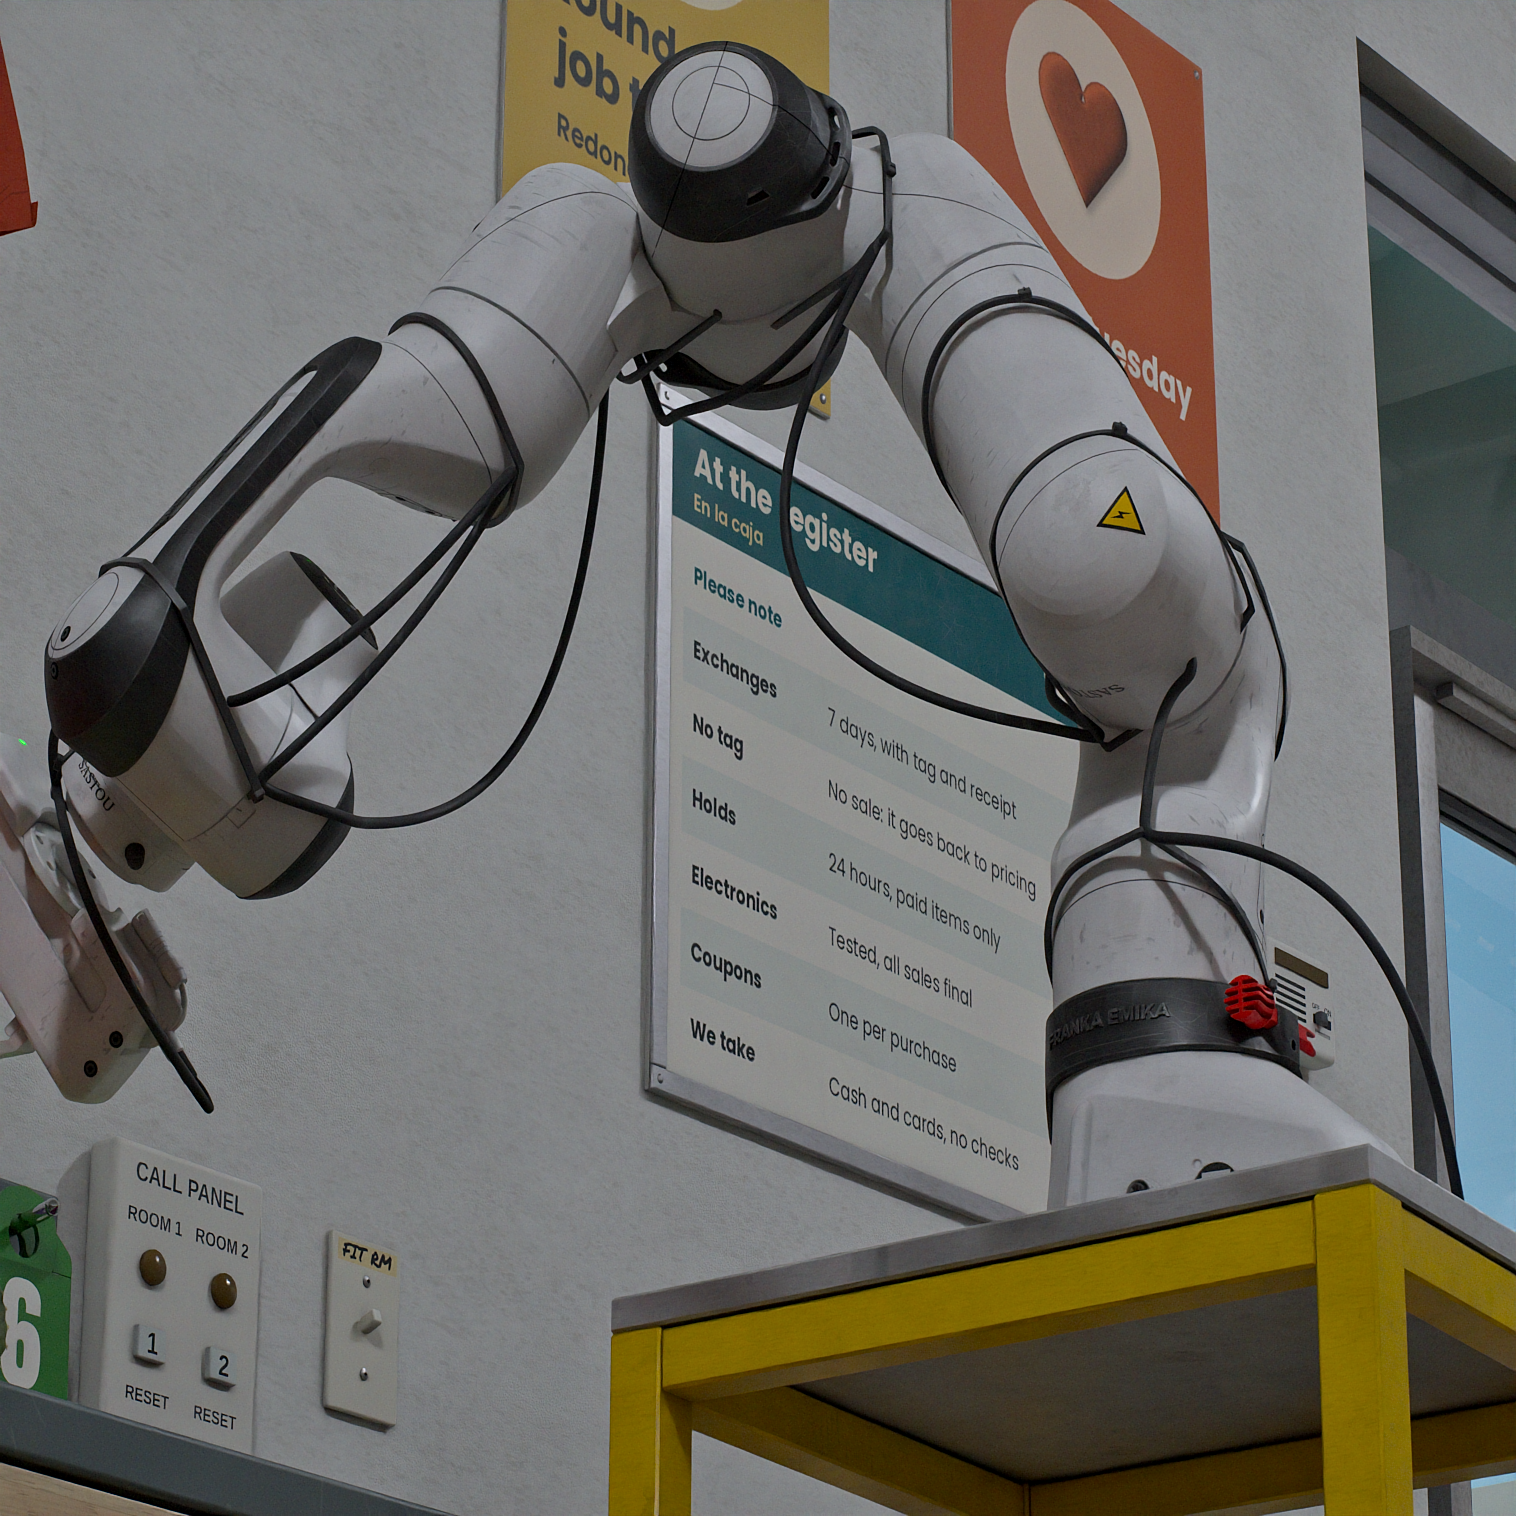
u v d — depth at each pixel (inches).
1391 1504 73.25
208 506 91.52
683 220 93.77
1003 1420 89.05
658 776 138.58
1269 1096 83.39
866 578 149.79
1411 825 175.56
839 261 94.74
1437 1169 172.84
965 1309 79.30
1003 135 163.00
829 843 144.72
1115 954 86.05
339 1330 122.29
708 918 139.02
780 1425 86.05
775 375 97.84
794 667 145.53
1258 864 87.75
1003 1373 85.94
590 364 95.51
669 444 143.03
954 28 162.19
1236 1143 83.00
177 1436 86.92
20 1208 112.09
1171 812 87.02
